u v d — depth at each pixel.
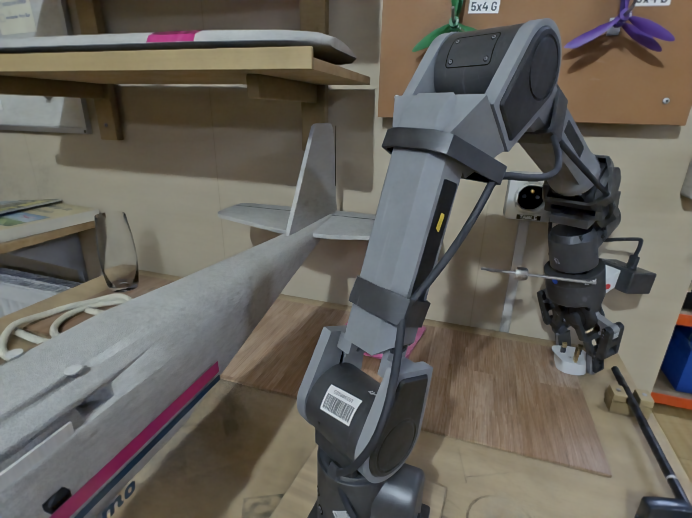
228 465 0.431
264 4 0.666
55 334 0.644
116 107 0.809
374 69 0.645
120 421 0.248
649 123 0.530
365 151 0.694
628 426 0.500
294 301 0.806
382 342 0.277
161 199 0.870
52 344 0.256
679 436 1.549
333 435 0.290
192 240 0.880
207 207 0.838
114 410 0.243
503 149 0.274
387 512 0.303
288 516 0.359
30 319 0.685
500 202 0.652
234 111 0.747
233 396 0.535
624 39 0.510
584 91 0.541
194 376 0.315
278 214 0.678
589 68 0.531
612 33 0.510
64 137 0.898
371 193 0.716
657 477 0.429
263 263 0.439
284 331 0.689
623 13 0.469
